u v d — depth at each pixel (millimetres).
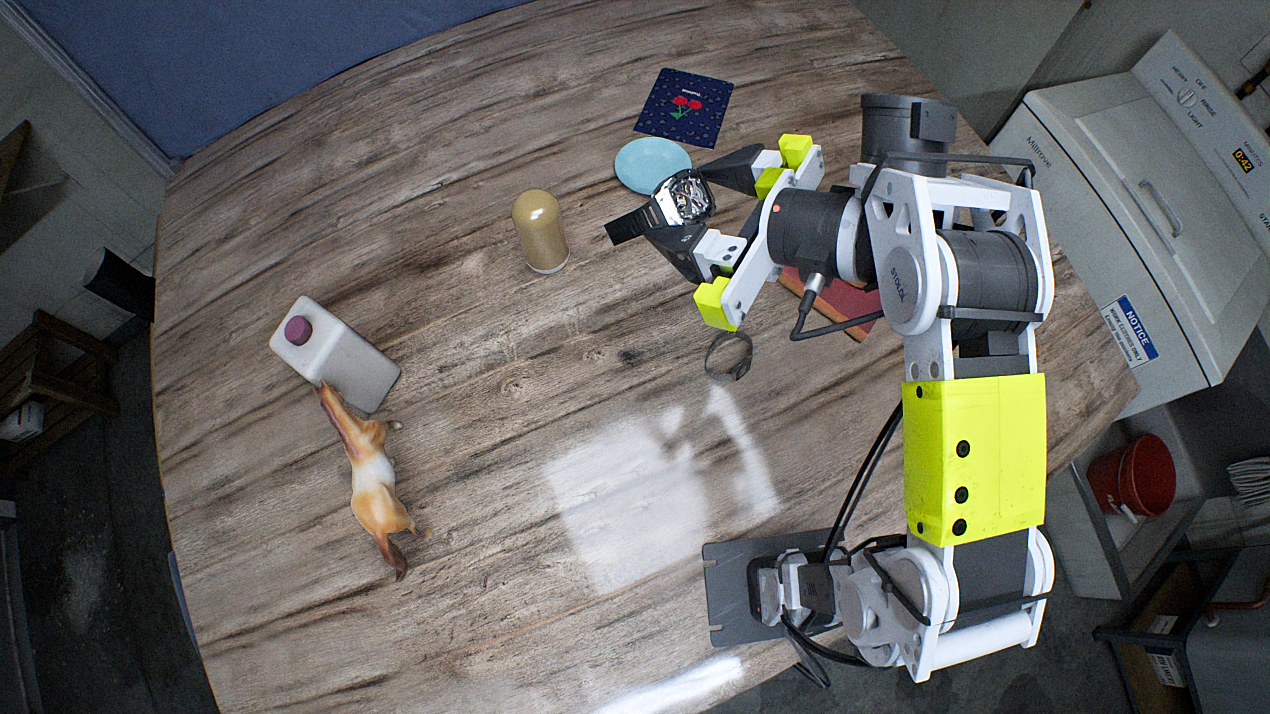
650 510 612
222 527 568
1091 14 997
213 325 673
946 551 203
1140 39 894
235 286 698
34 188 717
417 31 881
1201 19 699
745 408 658
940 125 234
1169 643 912
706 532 605
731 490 623
